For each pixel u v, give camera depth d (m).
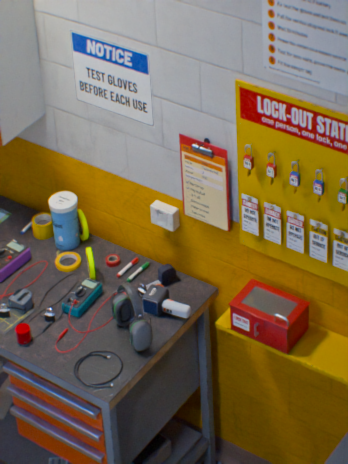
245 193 4.691
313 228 4.524
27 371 4.816
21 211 5.515
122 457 4.852
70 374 4.645
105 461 4.761
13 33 4.909
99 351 4.731
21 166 5.497
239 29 4.359
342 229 4.468
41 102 5.183
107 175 5.162
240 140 4.582
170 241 5.105
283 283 4.805
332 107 4.259
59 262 5.173
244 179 4.661
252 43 4.351
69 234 5.219
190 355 5.105
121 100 4.900
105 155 5.112
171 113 4.762
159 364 4.904
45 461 5.316
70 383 4.609
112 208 5.239
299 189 4.511
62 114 5.163
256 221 4.689
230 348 5.177
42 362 4.710
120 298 4.800
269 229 4.666
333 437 5.031
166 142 4.852
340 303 4.663
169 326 4.830
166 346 4.769
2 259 5.144
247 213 4.700
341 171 4.347
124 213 5.205
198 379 5.223
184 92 4.668
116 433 4.679
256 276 4.882
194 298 4.955
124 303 4.785
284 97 4.355
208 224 4.917
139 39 4.686
